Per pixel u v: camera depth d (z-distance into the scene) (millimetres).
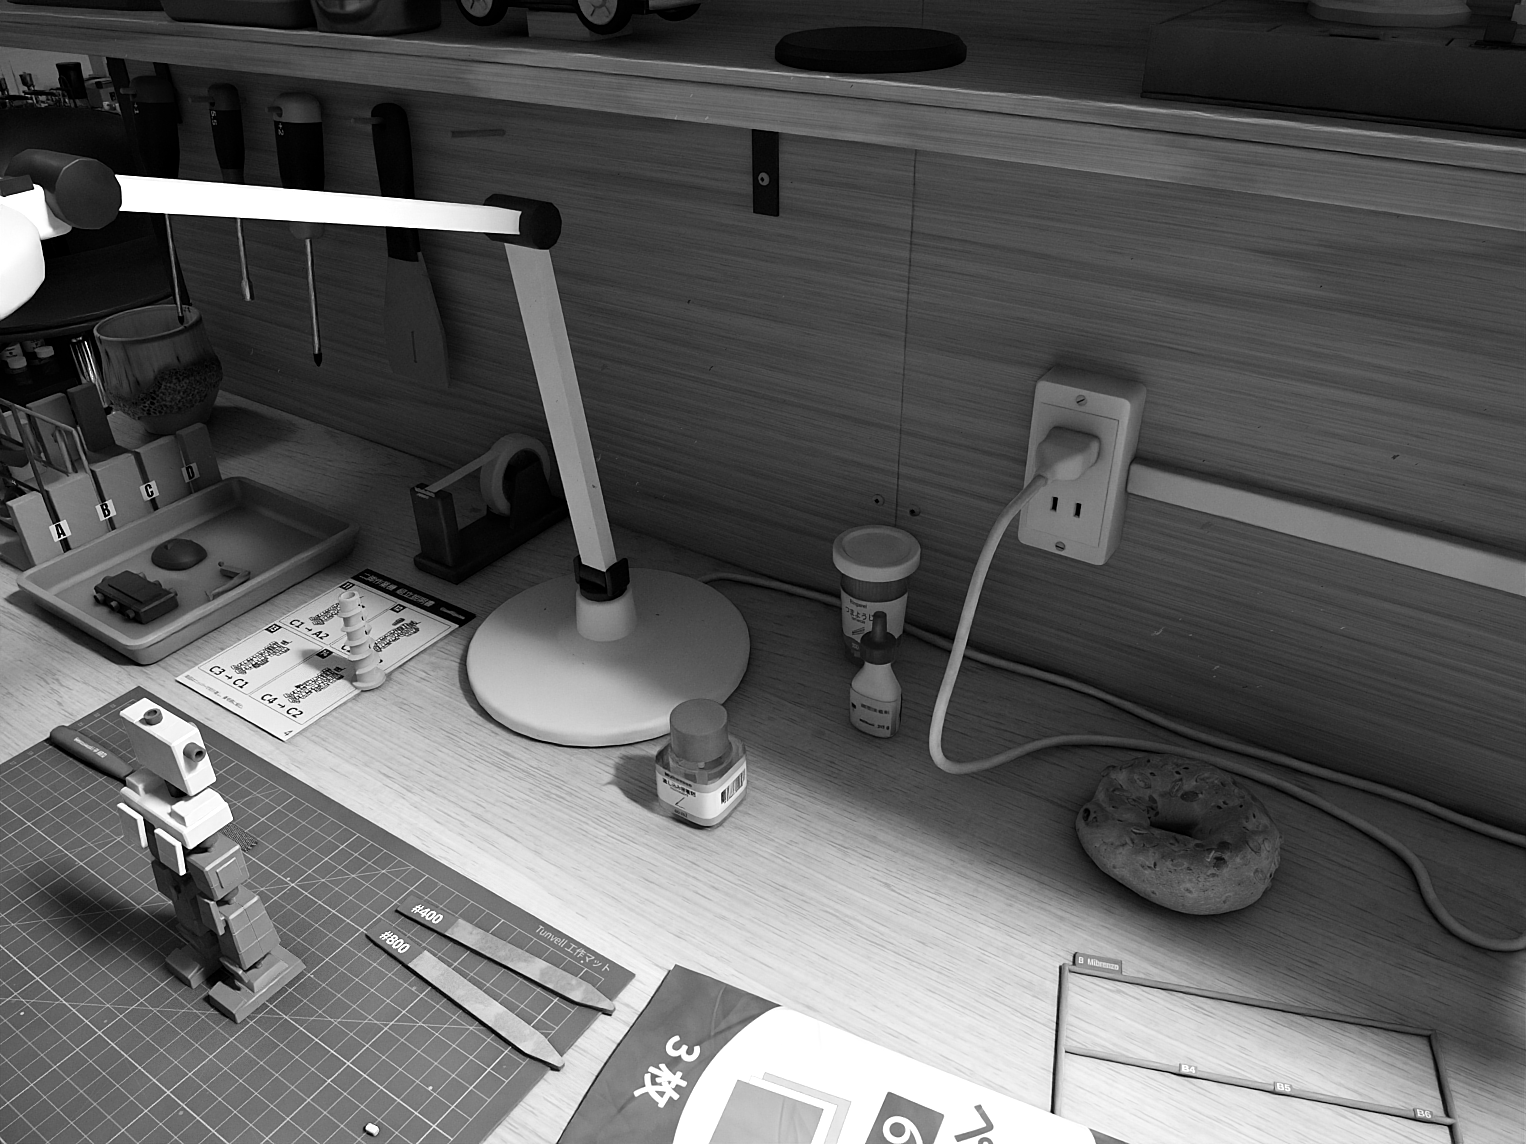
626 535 826
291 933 523
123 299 2116
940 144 396
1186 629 622
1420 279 481
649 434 781
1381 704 578
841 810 588
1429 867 548
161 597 738
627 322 745
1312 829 571
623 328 750
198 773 438
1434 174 318
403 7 565
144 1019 484
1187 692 639
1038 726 642
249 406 1030
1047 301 580
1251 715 623
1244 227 511
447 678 687
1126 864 527
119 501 814
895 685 620
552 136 709
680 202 678
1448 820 572
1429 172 319
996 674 682
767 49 507
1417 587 542
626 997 494
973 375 623
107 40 635
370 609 747
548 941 518
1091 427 572
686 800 571
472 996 489
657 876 553
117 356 926
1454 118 352
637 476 807
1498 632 530
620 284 734
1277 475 555
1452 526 520
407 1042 474
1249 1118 441
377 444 959
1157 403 572
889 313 634
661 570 785
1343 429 528
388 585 771
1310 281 506
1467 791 574
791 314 671
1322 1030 474
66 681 689
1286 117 371
